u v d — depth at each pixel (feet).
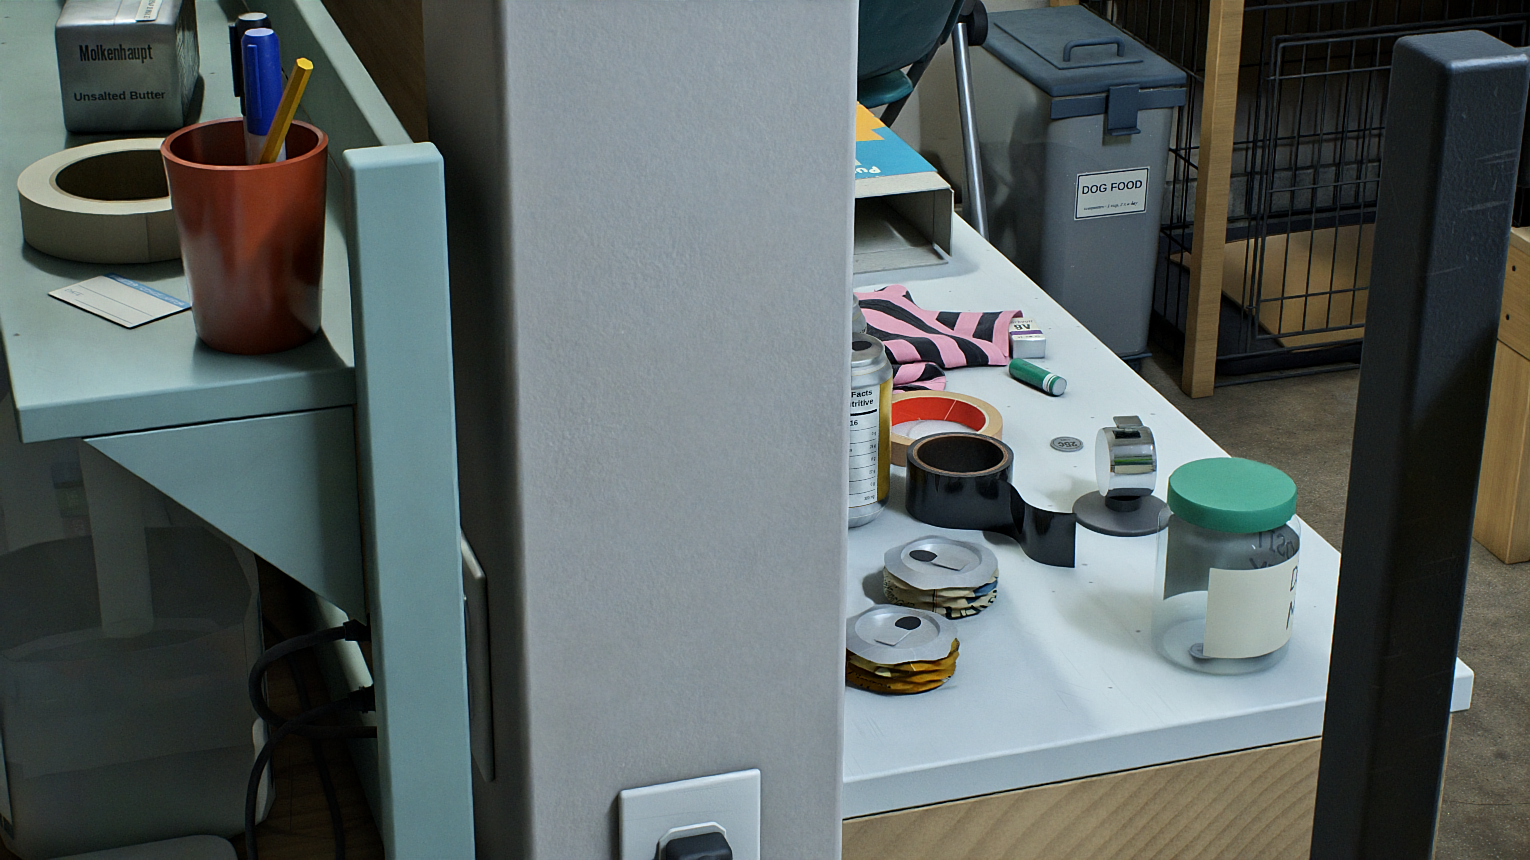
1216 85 13.299
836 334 4.033
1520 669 11.476
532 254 3.831
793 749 4.306
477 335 4.071
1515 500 12.204
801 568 4.177
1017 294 7.327
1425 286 2.174
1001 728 5.278
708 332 3.966
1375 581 2.298
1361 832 2.386
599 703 4.160
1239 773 5.400
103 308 4.103
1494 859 10.177
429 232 3.792
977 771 5.196
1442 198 2.144
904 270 7.484
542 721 4.142
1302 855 5.538
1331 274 14.077
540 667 4.103
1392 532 2.266
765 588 4.171
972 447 6.201
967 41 13.150
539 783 4.184
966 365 6.888
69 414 3.811
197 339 4.006
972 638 5.602
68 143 4.812
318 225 3.931
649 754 4.226
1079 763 5.265
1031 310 7.224
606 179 3.821
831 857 4.414
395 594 4.000
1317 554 5.951
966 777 5.194
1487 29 16.125
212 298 3.916
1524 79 2.124
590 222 3.840
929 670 5.399
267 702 4.907
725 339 3.979
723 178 3.876
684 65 3.789
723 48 3.797
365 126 4.079
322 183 3.913
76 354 3.953
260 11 5.062
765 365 4.017
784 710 4.271
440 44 4.063
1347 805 2.395
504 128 3.748
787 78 3.846
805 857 4.398
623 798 4.222
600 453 3.990
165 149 3.874
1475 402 2.234
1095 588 5.803
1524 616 11.899
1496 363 12.202
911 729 5.273
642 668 4.159
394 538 3.963
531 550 4.019
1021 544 5.964
